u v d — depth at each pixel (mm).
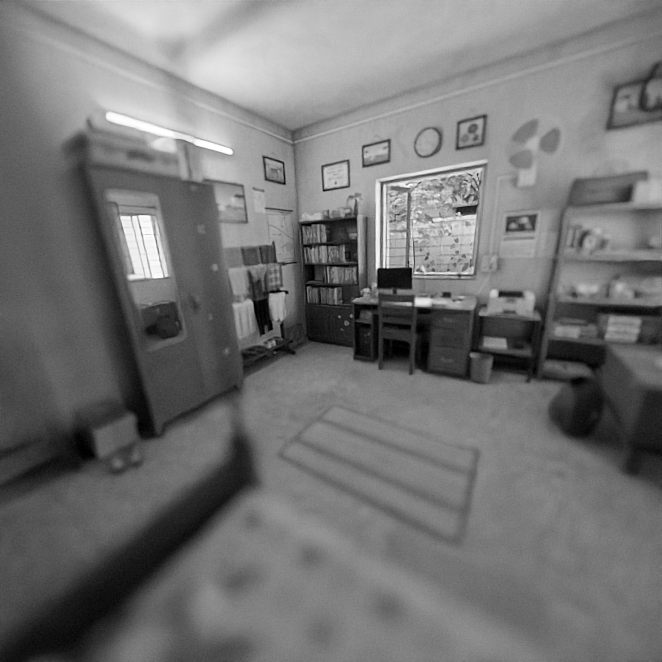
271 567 745
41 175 503
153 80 2386
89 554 1404
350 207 3644
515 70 2548
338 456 1955
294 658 578
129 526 1538
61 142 1953
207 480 883
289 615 646
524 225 2810
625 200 2233
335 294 3921
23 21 1748
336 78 2708
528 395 2567
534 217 2753
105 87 2121
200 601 619
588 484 1635
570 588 1164
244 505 932
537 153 2491
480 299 3206
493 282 3092
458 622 619
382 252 3799
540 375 2794
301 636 610
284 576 723
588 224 2570
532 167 2625
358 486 1706
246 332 3097
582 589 1158
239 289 2954
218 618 585
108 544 1448
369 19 2014
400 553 1326
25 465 2042
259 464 1927
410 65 2571
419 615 634
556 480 1673
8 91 462
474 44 2338
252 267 3069
